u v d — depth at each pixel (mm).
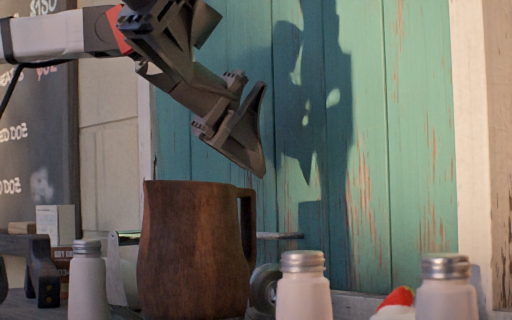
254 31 1417
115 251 1210
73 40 1211
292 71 1339
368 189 1203
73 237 1718
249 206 1179
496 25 1042
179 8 1076
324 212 1279
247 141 1231
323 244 1281
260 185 1404
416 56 1131
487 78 1029
